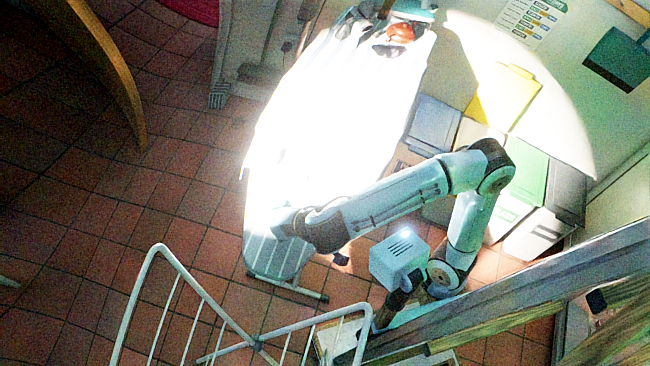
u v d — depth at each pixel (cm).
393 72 130.1
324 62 118.5
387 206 85.5
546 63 173.3
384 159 120.8
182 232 164.3
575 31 155.9
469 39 165.4
